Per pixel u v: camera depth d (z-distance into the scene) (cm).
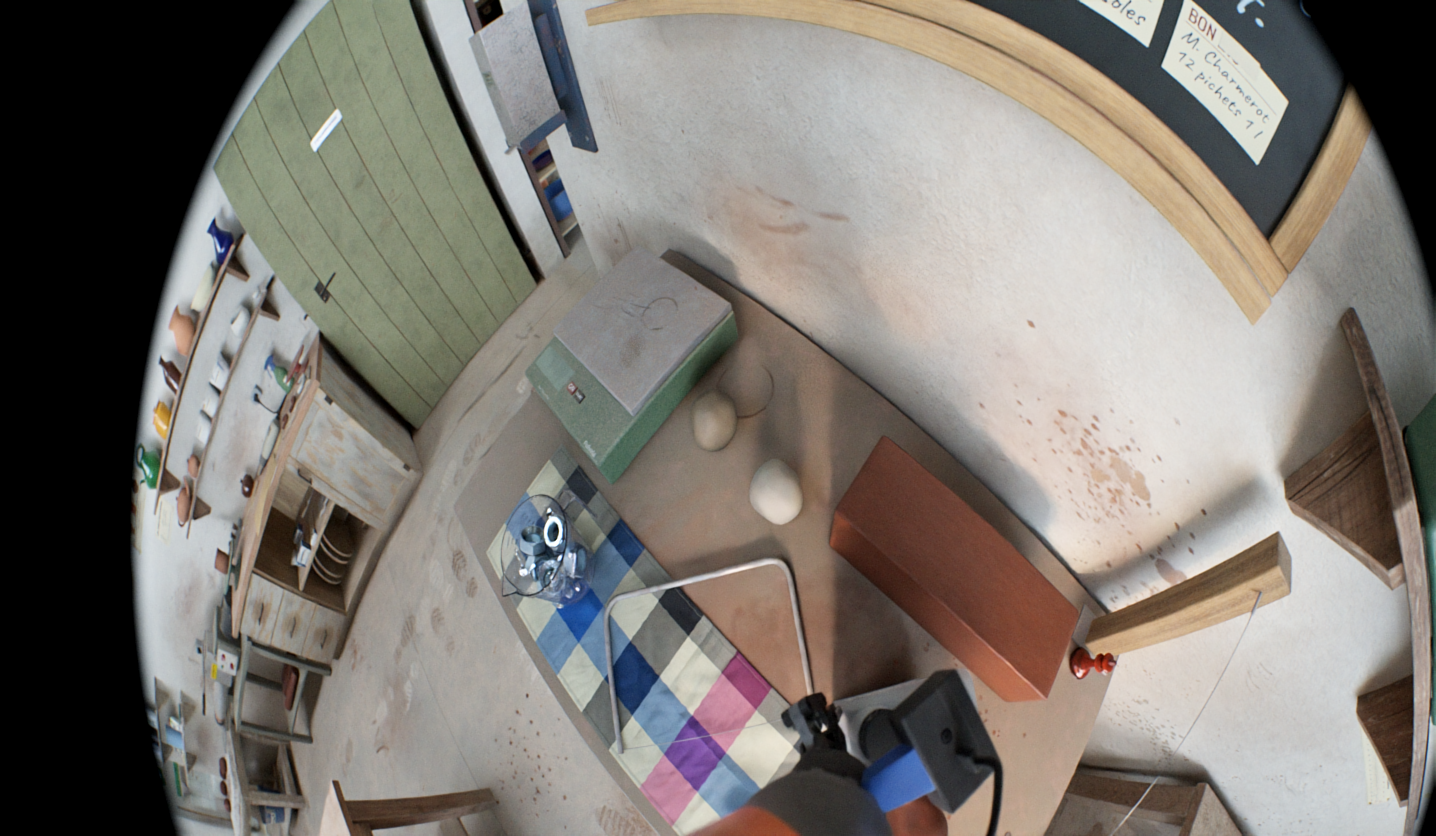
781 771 53.8
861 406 69.4
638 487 65.8
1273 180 7.8
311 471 86.1
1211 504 31.9
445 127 86.7
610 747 54.4
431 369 156.7
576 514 64.6
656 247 89.4
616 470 64.0
